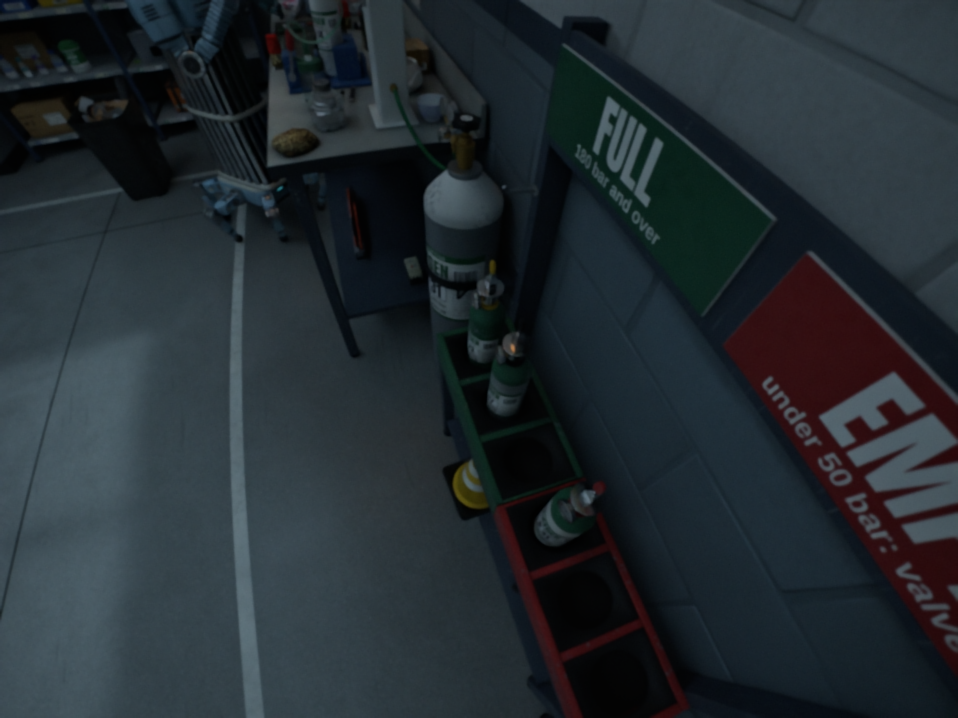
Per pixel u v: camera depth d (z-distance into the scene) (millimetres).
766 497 458
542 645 705
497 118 955
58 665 1001
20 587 1097
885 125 263
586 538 775
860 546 299
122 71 2206
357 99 1127
